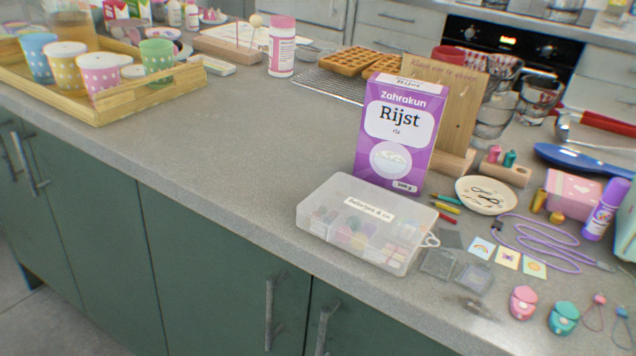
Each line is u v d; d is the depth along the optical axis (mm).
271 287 621
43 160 976
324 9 2297
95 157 831
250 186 665
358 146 672
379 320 588
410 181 668
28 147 991
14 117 960
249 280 723
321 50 1259
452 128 725
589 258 585
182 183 658
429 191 693
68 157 897
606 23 1930
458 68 664
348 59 1091
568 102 1938
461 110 699
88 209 959
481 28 1962
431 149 628
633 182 642
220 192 647
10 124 990
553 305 513
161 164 696
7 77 889
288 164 727
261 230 594
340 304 618
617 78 1797
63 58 808
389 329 584
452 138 735
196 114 854
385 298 518
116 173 813
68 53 804
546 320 493
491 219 645
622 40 1700
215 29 1336
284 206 631
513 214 655
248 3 3117
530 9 2021
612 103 1846
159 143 750
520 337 471
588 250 603
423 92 590
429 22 2117
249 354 842
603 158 838
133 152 719
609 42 1726
